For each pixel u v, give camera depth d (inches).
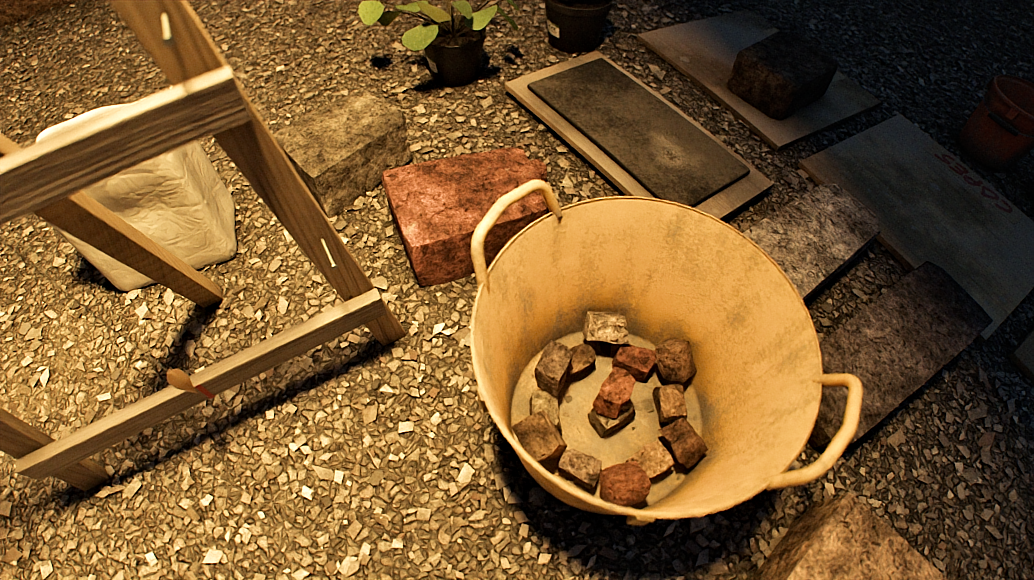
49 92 50.24
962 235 38.76
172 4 12.25
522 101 45.44
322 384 31.35
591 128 41.93
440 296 35.13
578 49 51.64
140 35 12.35
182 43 13.20
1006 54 60.45
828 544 22.10
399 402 30.95
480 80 48.90
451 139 44.12
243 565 25.10
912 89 52.74
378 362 32.41
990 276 36.29
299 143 37.01
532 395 29.38
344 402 30.78
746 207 40.37
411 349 32.78
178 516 26.35
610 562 25.97
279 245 37.47
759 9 61.24
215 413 29.93
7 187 12.39
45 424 28.84
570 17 47.94
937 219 39.71
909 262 36.85
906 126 47.20
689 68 50.49
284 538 26.10
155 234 31.33
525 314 28.26
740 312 25.94
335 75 49.95
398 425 30.08
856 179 42.03
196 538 25.76
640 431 29.89
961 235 38.75
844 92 49.91
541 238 25.04
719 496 19.47
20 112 48.19
